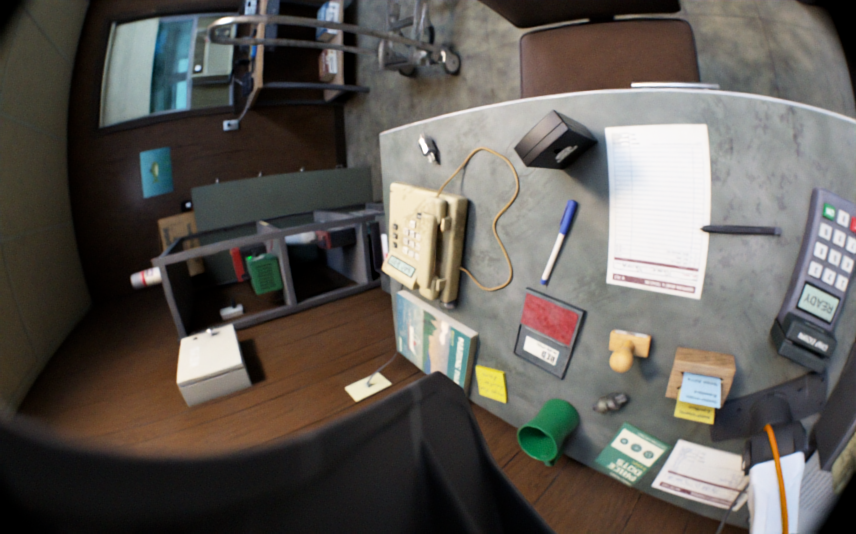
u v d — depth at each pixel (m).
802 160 0.103
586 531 0.294
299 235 1.625
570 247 0.394
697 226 0.241
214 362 0.686
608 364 0.372
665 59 0.348
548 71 0.567
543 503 0.374
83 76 0.767
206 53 1.370
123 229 1.337
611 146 0.307
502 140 0.439
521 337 0.500
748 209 0.181
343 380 0.777
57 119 0.659
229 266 1.620
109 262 1.286
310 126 2.146
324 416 0.635
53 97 0.544
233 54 1.541
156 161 1.416
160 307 1.256
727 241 0.211
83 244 1.110
